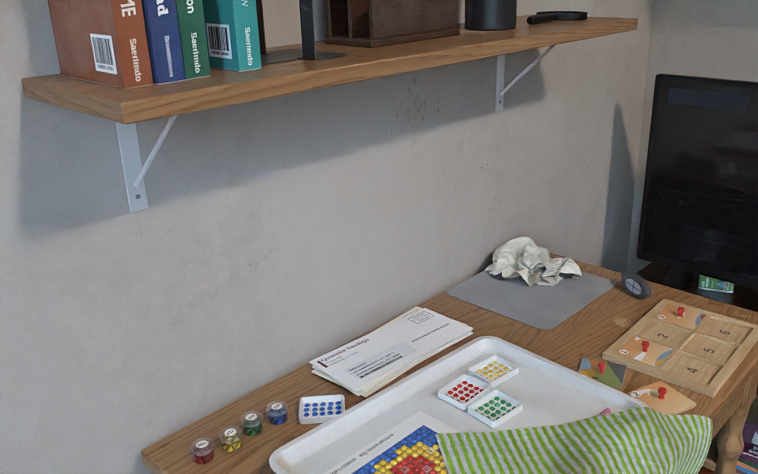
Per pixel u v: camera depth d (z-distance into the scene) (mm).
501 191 1385
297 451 849
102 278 816
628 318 1163
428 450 850
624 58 1636
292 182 991
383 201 1140
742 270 1505
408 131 1145
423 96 1153
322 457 849
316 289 1074
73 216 775
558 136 1497
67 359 807
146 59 636
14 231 733
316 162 1016
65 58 696
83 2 637
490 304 1217
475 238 1356
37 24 704
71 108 638
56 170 750
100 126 774
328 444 872
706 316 1143
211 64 741
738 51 1579
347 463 832
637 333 1106
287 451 839
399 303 1230
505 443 863
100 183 789
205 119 867
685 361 1029
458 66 1201
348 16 892
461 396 957
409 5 909
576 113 1531
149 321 874
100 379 843
